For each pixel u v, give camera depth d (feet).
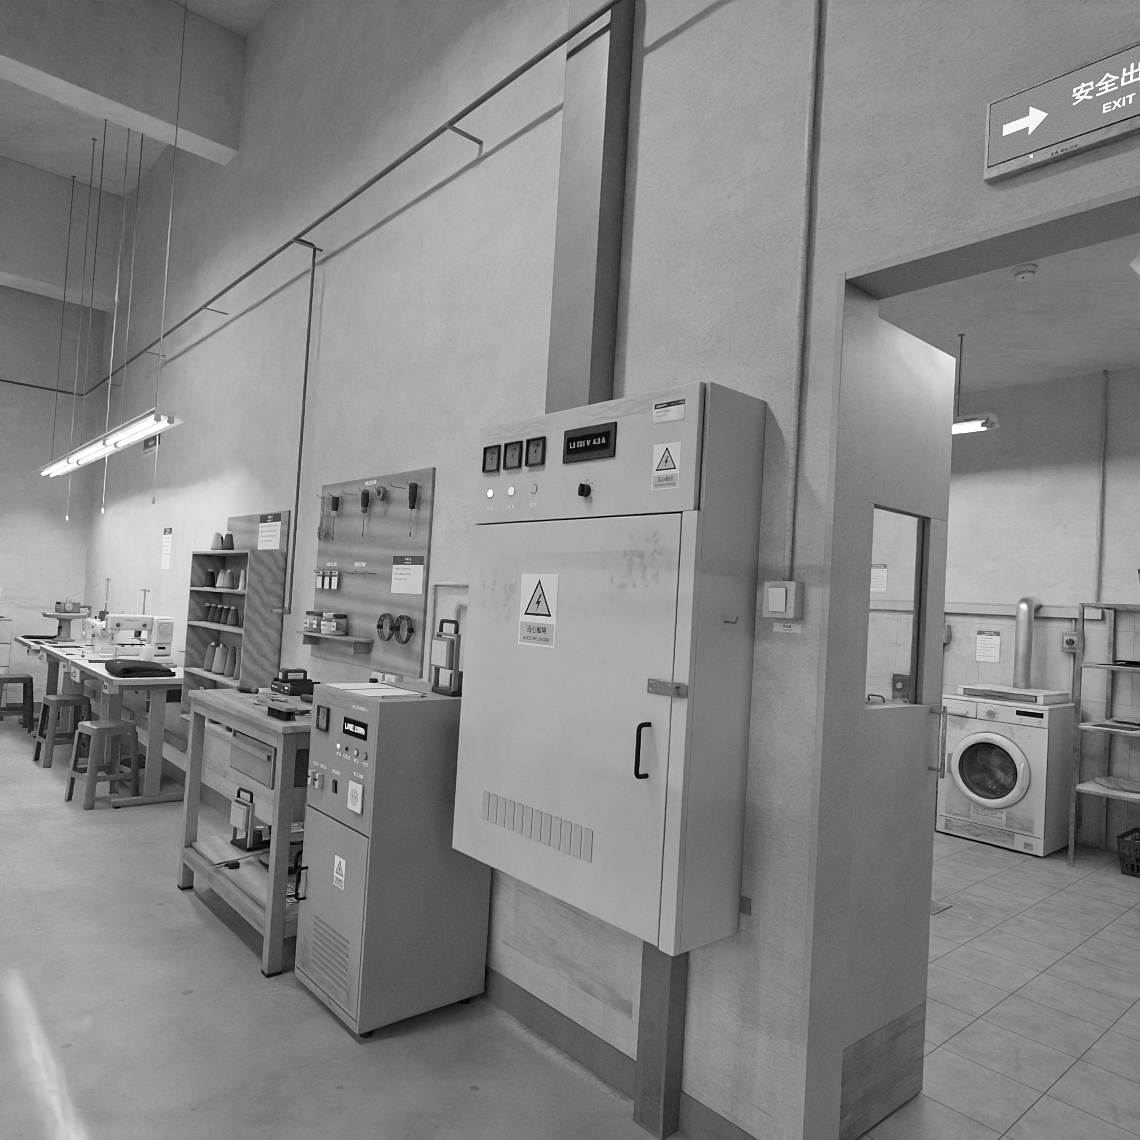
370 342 11.870
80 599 25.682
